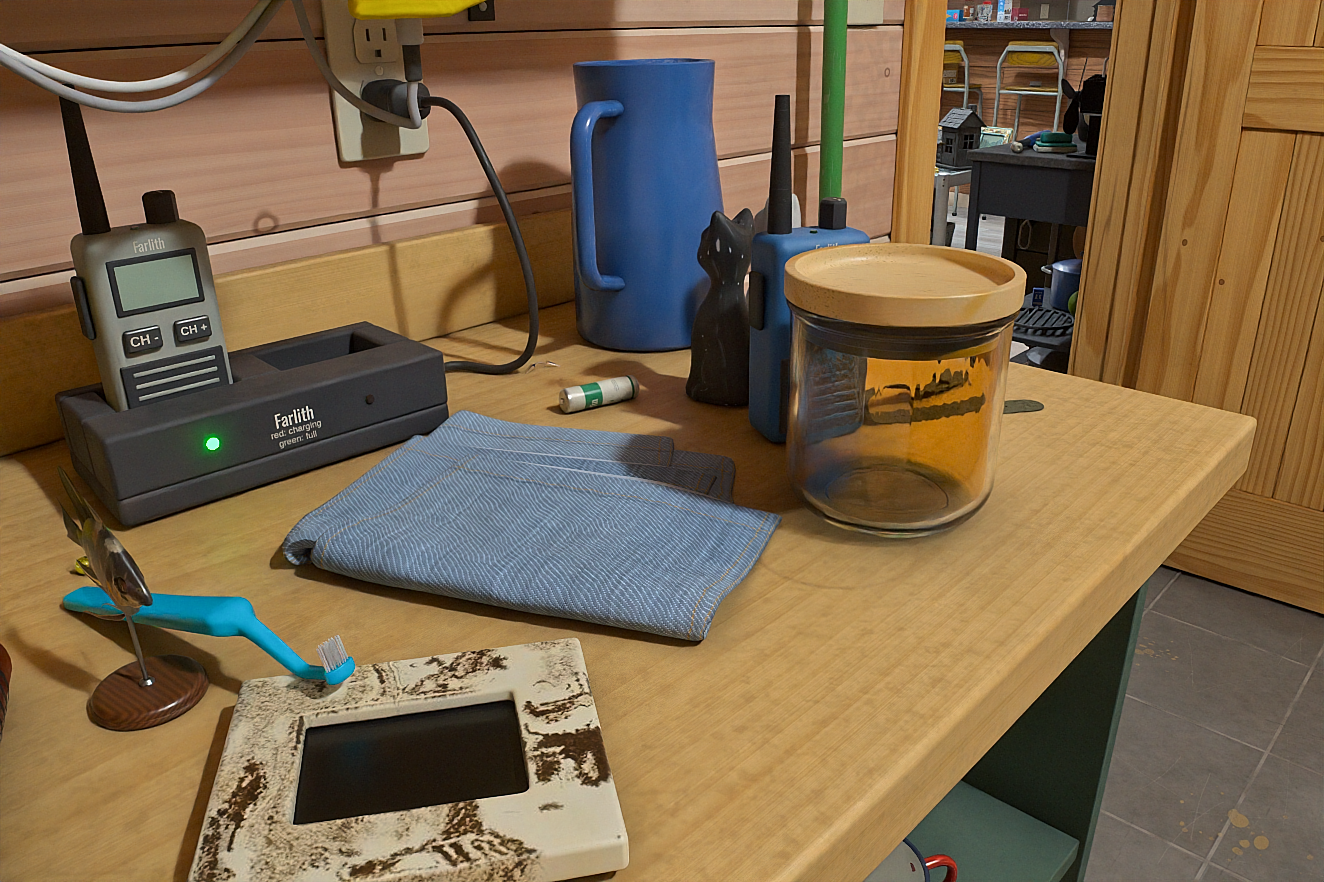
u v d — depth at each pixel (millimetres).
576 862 256
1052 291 2524
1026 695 371
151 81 375
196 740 318
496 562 391
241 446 480
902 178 1154
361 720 311
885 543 433
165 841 277
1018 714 370
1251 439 559
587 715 304
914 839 704
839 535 440
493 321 768
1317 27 1622
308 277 647
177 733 322
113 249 449
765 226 615
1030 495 473
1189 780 1504
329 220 670
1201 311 1883
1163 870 1342
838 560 420
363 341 578
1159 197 1913
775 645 363
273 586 408
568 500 454
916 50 1100
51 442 558
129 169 566
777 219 500
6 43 505
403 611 389
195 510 475
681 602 365
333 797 281
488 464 493
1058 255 2973
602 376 645
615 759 308
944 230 4044
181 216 595
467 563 390
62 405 484
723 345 577
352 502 454
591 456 513
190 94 386
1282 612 1926
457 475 481
